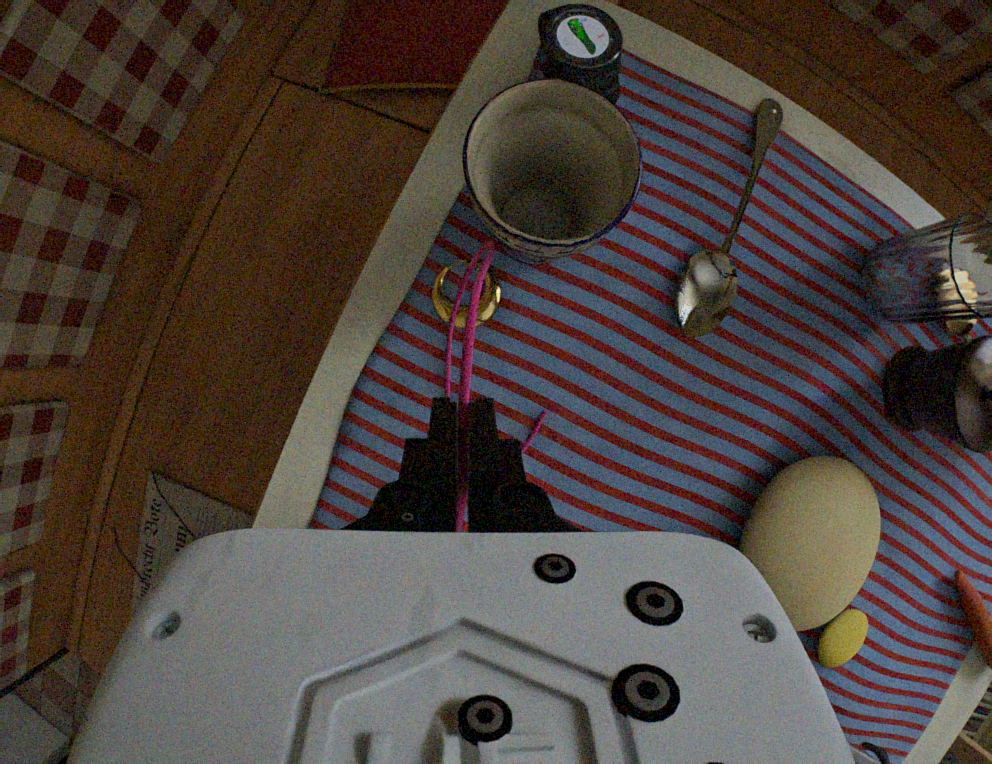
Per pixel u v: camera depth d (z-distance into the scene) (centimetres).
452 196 33.6
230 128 64.8
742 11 62.7
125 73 40.2
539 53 32.7
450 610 6.6
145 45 40.4
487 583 7.0
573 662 5.8
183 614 6.2
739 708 5.1
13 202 35.0
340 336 34.3
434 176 33.5
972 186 62.9
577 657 5.9
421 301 33.8
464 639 6.1
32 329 44.1
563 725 5.1
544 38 25.9
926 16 40.8
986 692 109.8
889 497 33.6
